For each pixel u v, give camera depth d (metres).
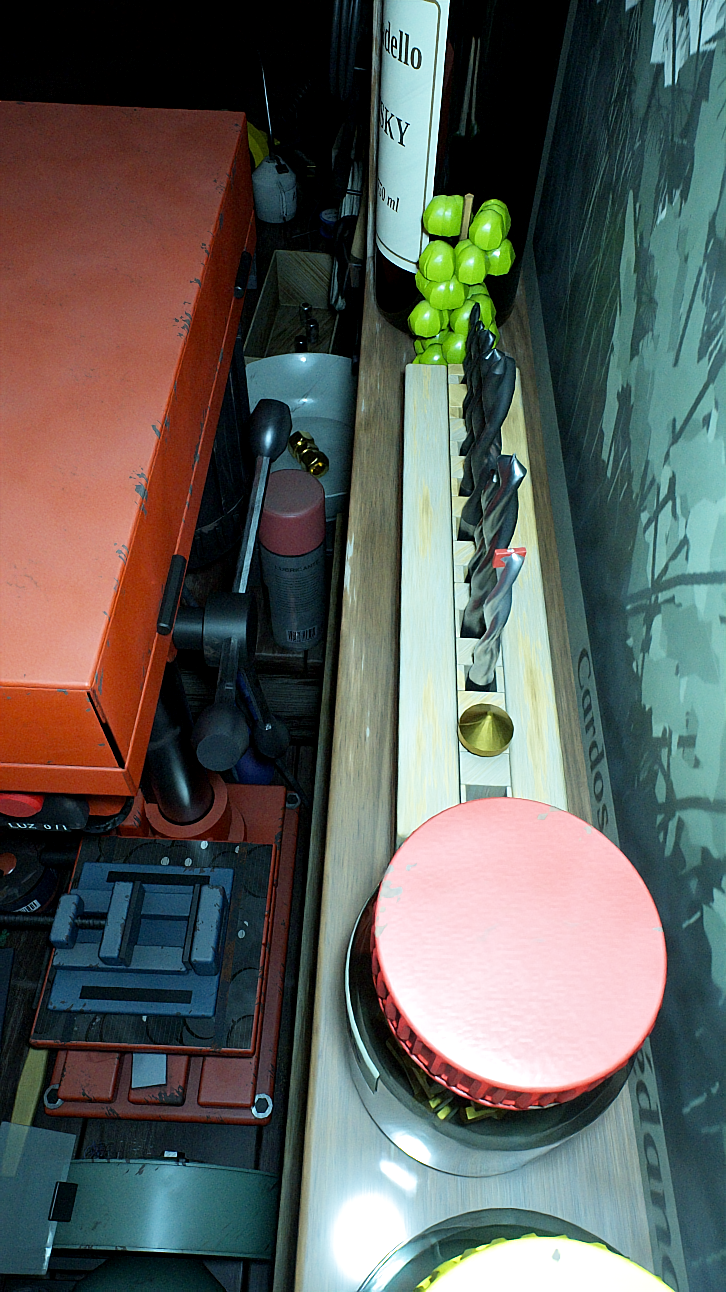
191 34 3.809
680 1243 0.200
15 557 0.305
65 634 0.285
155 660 0.355
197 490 0.424
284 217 1.366
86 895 0.727
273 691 0.972
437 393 0.358
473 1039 0.157
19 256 0.421
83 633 0.285
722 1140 0.179
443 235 0.362
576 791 0.294
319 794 0.554
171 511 0.371
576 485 0.332
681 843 0.207
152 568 0.344
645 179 0.263
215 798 0.808
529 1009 0.160
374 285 0.478
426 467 0.331
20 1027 0.804
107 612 0.291
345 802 0.290
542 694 0.269
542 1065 0.155
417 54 0.347
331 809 0.289
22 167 0.474
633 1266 0.130
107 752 0.308
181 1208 0.540
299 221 1.412
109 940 0.679
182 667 0.941
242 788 0.912
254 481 0.477
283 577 0.801
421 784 0.250
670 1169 0.207
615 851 0.179
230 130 0.505
